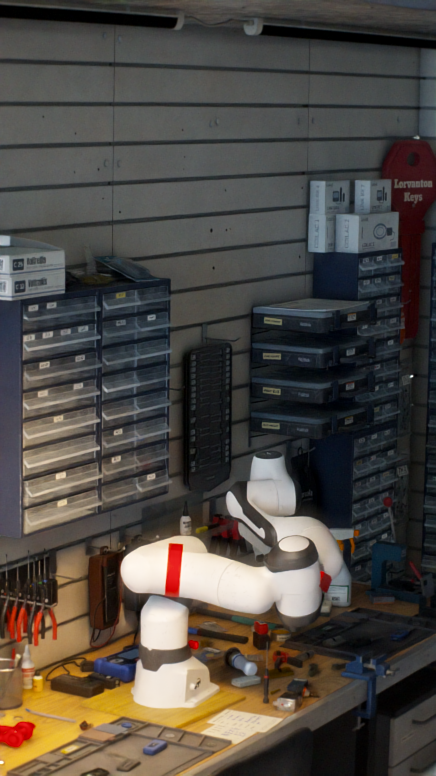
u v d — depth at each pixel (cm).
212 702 432.7
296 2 366.3
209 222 503.5
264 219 528.5
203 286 506.0
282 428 524.0
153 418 462.0
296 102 537.8
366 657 455.2
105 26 453.5
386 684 464.9
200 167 497.0
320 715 435.3
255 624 479.8
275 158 530.5
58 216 445.0
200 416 503.7
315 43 544.2
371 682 454.3
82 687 437.2
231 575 413.4
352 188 572.6
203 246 502.1
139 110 469.8
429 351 600.4
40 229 441.1
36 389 419.5
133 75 465.9
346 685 450.0
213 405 510.5
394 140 594.3
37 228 440.1
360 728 466.4
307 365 517.0
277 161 531.7
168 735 410.7
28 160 432.7
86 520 467.3
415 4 373.2
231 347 515.0
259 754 364.0
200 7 393.3
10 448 417.8
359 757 467.6
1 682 425.7
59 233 446.0
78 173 450.2
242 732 414.7
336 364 520.7
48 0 369.8
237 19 450.5
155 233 481.6
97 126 454.9
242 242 519.3
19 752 399.0
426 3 377.5
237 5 382.5
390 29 492.7
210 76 496.8
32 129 432.8
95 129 454.3
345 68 561.5
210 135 499.7
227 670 460.8
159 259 484.3
